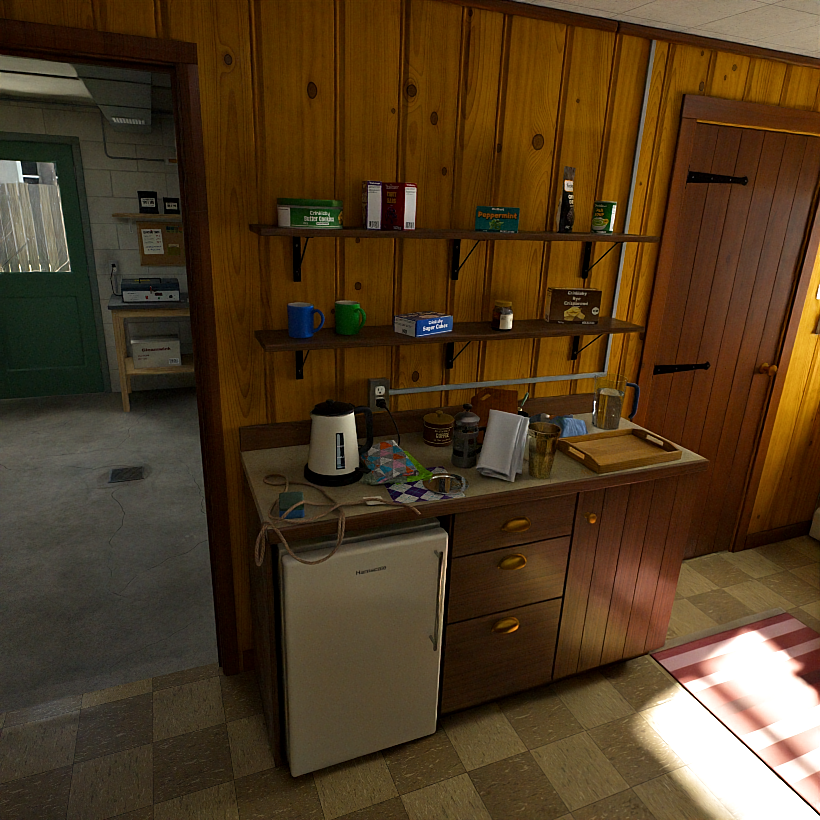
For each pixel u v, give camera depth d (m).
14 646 2.361
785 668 2.412
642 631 2.288
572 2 1.861
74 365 5.143
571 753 2.004
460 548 1.817
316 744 1.822
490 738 2.047
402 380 2.162
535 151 2.077
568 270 2.282
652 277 2.445
